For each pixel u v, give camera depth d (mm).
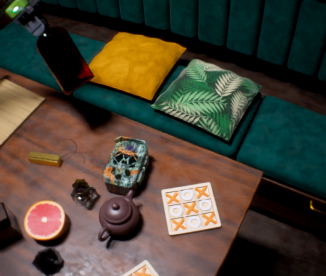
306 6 1279
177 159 987
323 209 1310
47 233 806
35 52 1799
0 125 1075
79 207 899
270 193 1469
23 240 836
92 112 1110
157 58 1571
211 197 896
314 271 1456
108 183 885
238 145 1389
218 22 1560
